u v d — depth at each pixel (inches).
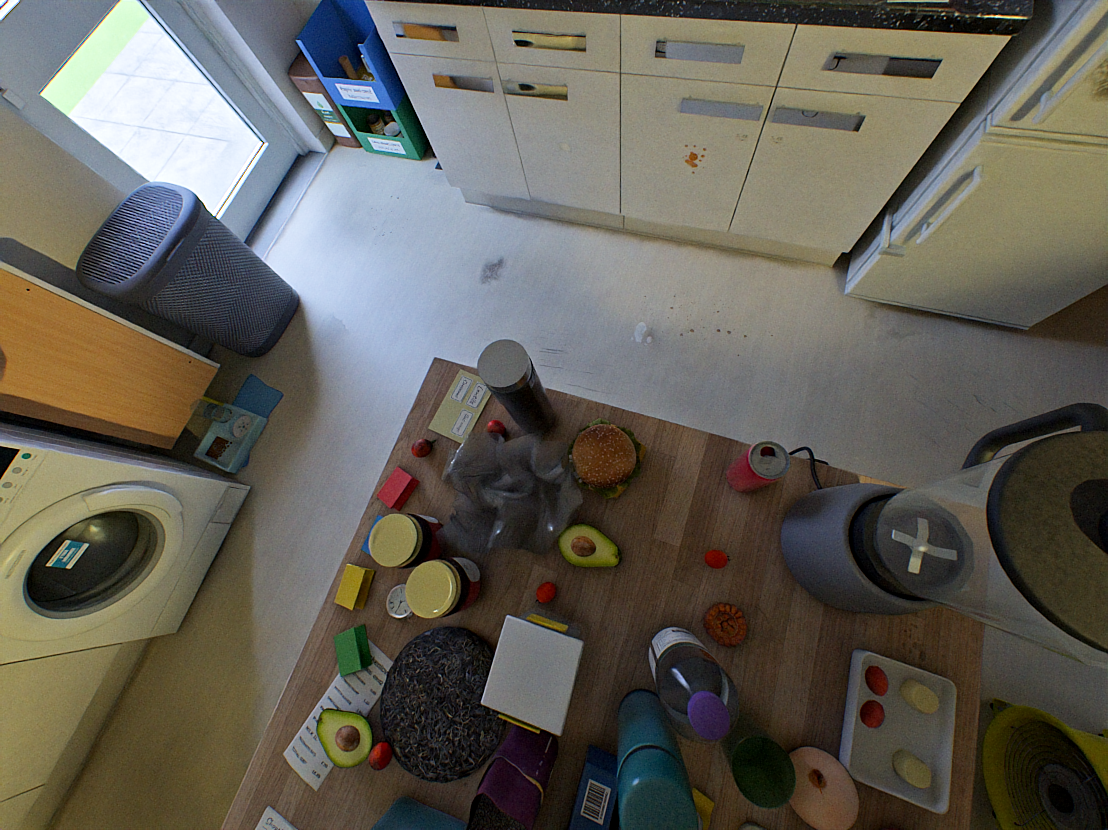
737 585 25.12
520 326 74.00
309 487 70.46
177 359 67.26
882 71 40.72
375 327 78.42
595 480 25.69
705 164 57.19
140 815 58.94
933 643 22.92
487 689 20.14
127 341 60.56
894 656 22.99
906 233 52.45
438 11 50.31
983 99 42.14
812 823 19.62
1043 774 41.29
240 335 73.72
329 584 65.01
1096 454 11.30
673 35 44.69
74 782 61.55
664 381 67.15
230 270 67.94
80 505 48.39
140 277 57.64
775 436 62.16
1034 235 47.53
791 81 45.00
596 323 72.04
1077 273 49.95
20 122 53.75
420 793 24.22
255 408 76.70
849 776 20.21
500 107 59.51
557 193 71.05
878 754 21.72
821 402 62.67
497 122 61.97
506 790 17.86
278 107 86.56
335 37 78.71
